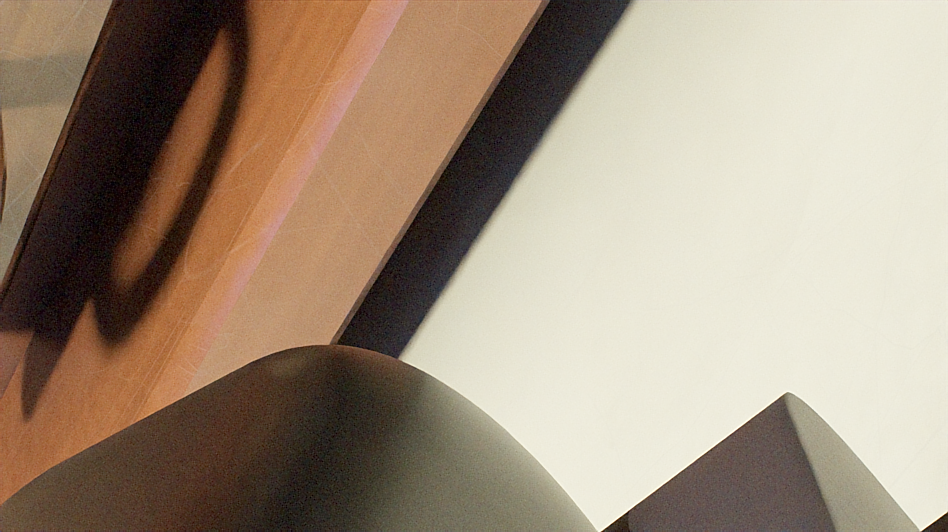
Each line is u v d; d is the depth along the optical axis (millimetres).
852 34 343
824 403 335
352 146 396
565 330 404
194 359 431
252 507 52
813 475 53
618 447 383
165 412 62
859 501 56
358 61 384
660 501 57
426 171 405
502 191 434
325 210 407
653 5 396
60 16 408
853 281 333
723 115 371
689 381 367
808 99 351
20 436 509
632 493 377
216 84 436
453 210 450
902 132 329
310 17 400
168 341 436
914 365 318
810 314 341
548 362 408
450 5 377
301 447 55
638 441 378
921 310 319
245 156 416
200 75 444
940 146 321
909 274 322
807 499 52
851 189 337
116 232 473
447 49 384
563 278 408
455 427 60
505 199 432
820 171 345
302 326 429
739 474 55
